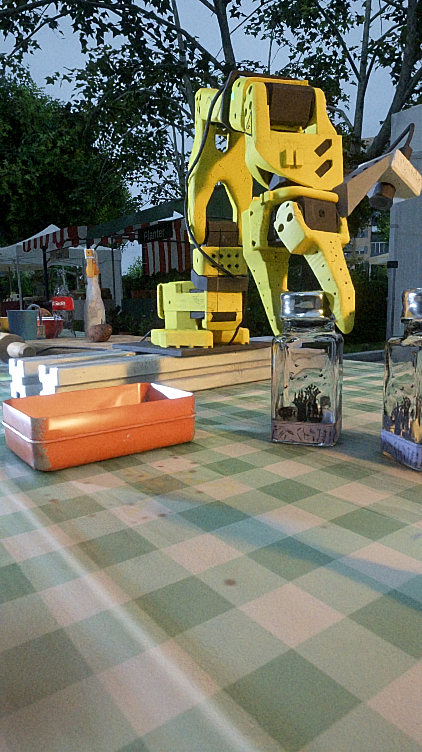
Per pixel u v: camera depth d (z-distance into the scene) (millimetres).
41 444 285
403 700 123
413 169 365
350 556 192
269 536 209
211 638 147
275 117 345
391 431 302
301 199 325
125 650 142
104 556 195
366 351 6545
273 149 337
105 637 148
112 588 173
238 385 575
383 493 253
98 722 118
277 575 180
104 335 999
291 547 200
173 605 163
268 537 208
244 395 515
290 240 325
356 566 185
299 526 218
